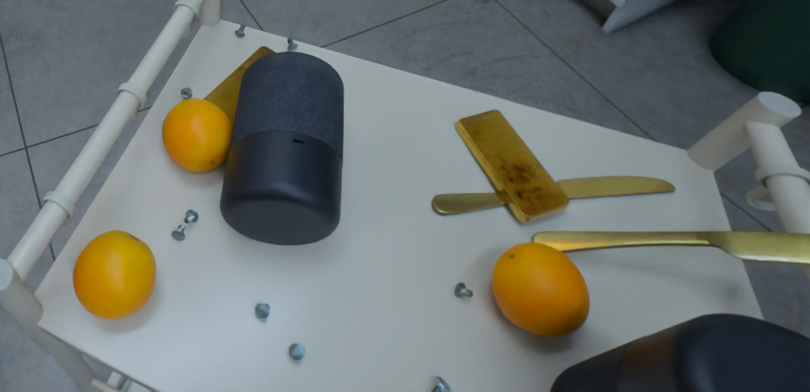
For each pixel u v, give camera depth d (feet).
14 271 1.201
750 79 3.284
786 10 3.002
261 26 4.327
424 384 1.135
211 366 1.236
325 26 4.251
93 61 4.239
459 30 4.050
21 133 3.804
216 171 1.650
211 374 1.222
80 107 3.924
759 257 1.058
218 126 1.558
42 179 3.513
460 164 1.551
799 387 0.702
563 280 1.083
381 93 1.787
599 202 1.386
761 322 0.766
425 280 1.317
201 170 1.572
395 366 1.175
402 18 4.217
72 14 4.655
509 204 1.402
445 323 1.228
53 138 3.749
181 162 1.572
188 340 1.290
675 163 1.433
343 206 1.511
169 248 1.483
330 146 1.367
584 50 3.735
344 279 1.355
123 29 4.462
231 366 1.231
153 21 4.494
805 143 2.970
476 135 1.578
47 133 3.782
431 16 4.195
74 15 4.643
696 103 3.265
